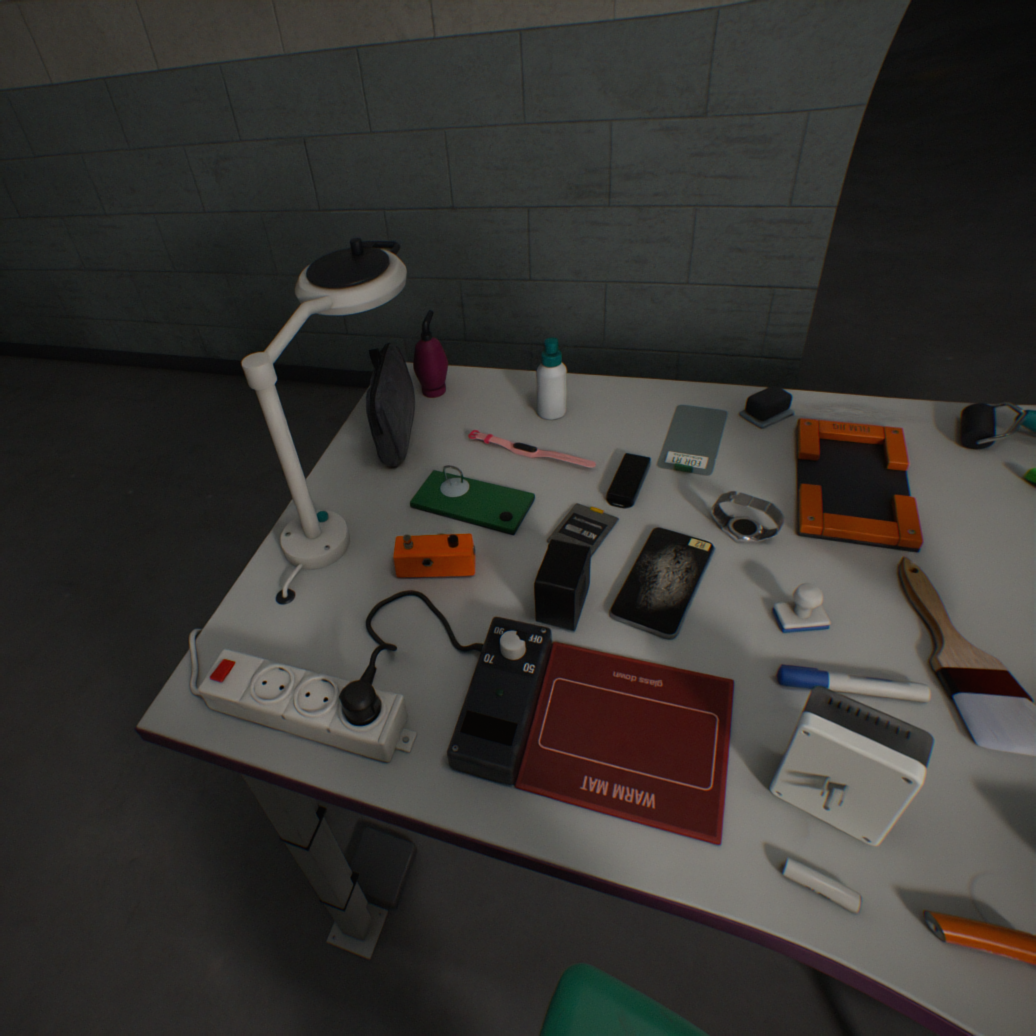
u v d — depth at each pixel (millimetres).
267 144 2217
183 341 2947
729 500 827
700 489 915
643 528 882
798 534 831
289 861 1457
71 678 1906
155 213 2558
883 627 726
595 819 636
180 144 2330
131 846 1533
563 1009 455
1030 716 634
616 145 1851
